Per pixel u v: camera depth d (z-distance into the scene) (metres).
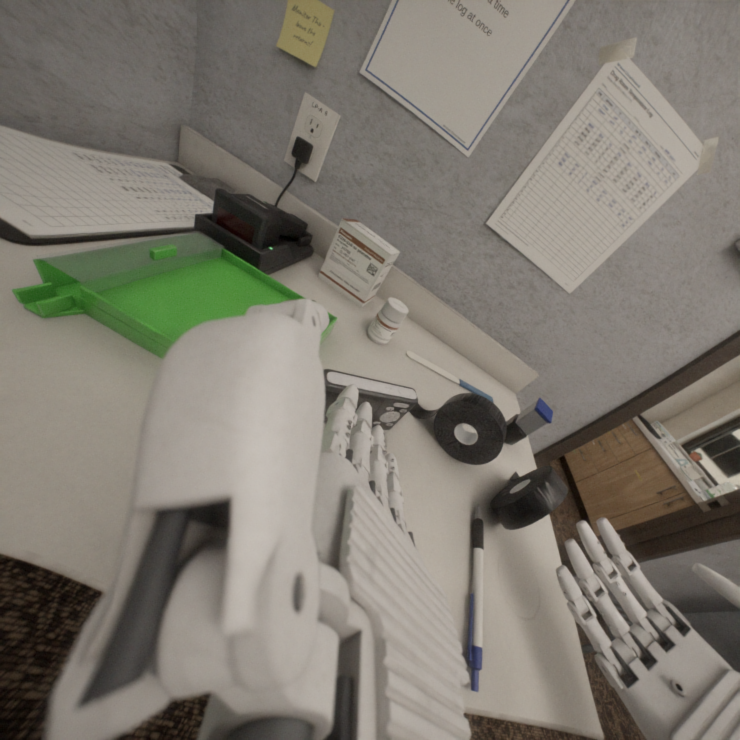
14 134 0.218
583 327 0.459
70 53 0.239
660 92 0.260
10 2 0.210
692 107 0.260
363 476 0.090
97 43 0.248
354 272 0.380
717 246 0.335
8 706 0.376
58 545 0.090
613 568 0.176
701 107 0.258
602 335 0.460
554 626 0.200
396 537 0.071
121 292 0.169
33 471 0.098
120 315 0.152
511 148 0.334
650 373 0.480
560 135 0.311
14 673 0.389
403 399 0.220
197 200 0.341
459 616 0.167
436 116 0.328
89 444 0.118
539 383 0.550
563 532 1.663
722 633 1.119
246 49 0.313
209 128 0.384
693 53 0.237
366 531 0.056
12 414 0.105
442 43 0.279
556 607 0.216
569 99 0.287
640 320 0.428
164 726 0.422
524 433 0.349
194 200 0.336
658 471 1.572
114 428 0.129
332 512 0.057
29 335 0.129
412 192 0.393
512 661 0.161
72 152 0.250
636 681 0.127
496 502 0.252
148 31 0.272
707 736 0.108
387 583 0.051
